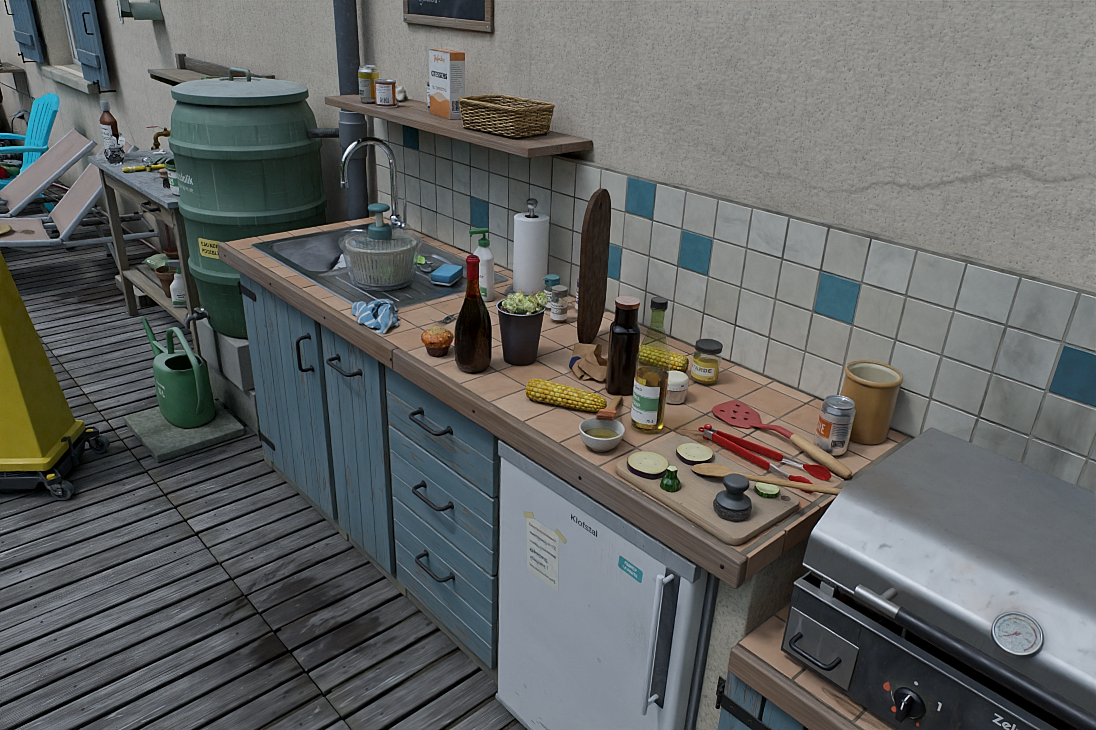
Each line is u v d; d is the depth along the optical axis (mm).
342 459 2540
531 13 2277
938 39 1508
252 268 2574
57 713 2082
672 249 2084
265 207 3011
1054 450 1520
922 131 1573
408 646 2348
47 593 2490
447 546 2168
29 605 2426
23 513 2827
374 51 2915
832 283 1771
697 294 2062
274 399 2848
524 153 2093
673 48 1952
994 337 1546
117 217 4209
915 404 1701
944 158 1556
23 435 2831
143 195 3662
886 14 1565
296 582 2561
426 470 2143
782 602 1526
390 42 2826
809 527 1478
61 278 4914
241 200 2975
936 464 1410
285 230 3086
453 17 2521
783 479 1560
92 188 4807
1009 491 1342
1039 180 1445
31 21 6148
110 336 4190
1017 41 1414
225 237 3033
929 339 1642
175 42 4296
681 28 1920
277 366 2743
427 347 1991
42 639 2306
